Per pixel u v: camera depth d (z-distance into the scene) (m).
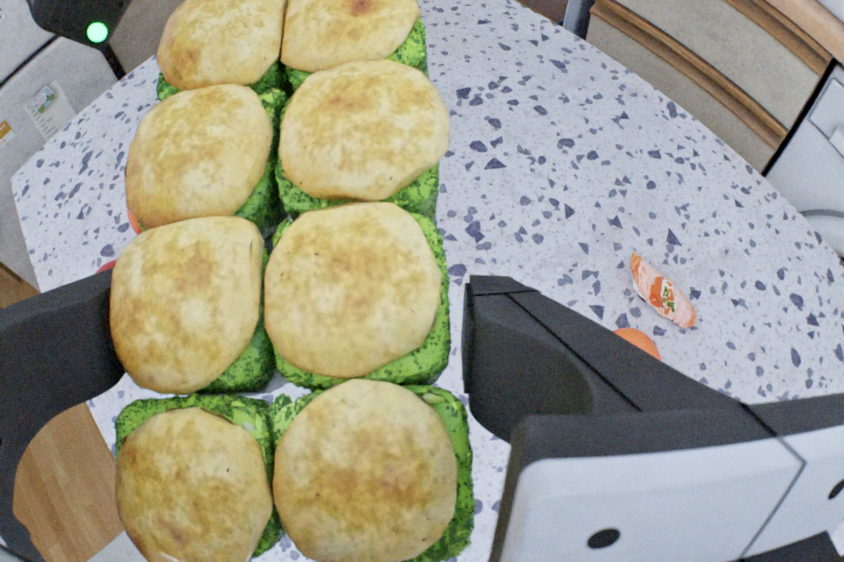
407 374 0.094
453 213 0.502
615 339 0.078
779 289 0.445
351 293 0.091
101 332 0.094
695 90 0.701
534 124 0.545
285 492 0.085
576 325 0.083
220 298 0.090
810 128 0.554
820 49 0.434
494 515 0.386
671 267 0.464
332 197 0.100
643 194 0.500
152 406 0.093
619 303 0.453
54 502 1.071
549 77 0.576
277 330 0.092
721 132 0.710
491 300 0.093
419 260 0.094
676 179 0.507
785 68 0.517
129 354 0.089
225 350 0.090
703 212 0.488
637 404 0.060
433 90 0.103
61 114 0.906
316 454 0.085
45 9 0.083
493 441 0.412
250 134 0.100
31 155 0.908
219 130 0.098
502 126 0.545
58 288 0.095
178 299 0.089
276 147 0.110
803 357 0.412
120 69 1.393
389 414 0.087
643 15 0.680
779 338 0.424
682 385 0.063
